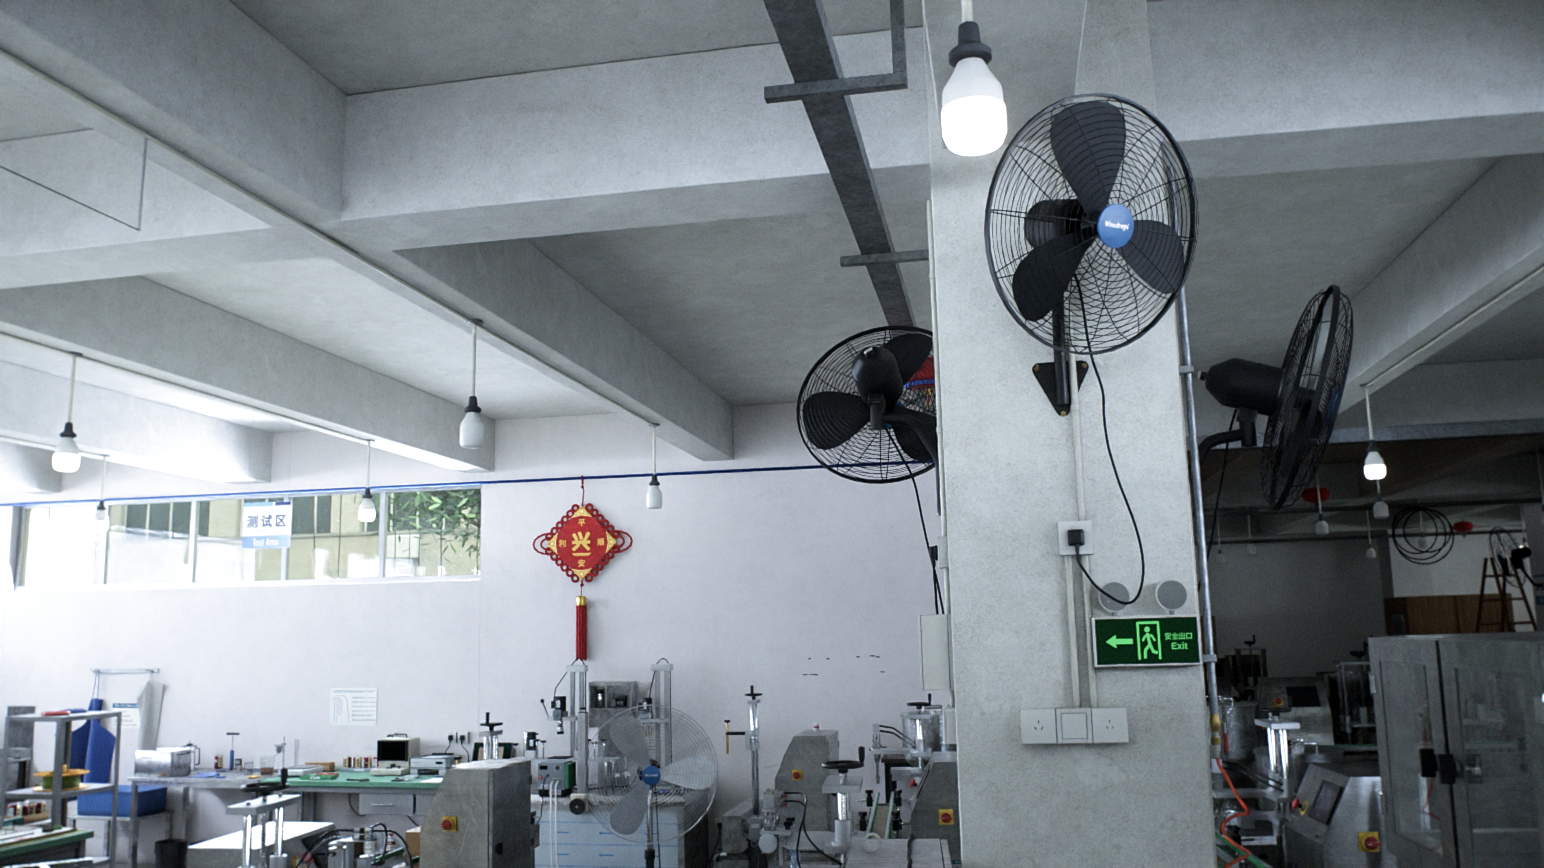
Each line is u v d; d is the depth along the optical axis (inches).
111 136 120.20
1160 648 114.94
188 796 377.97
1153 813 114.30
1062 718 115.98
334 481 387.85
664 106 140.45
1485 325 282.13
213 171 129.41
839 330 275.38
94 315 209.20
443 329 266.43
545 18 132.37
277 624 383.75
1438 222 203.86
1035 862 115.71
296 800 133.53
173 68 116.58
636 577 362.57
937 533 346.89
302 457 391.58
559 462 373.43
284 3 127.37
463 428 190.99
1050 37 104.75
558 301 220.87
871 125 134.98
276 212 141.36
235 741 380.14
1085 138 106.89
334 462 388.95
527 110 143.98
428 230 151.20
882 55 136.09
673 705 354.04
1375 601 745.68
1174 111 128.42
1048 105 118.68
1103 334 122.61
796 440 359.60
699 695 352.99
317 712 376.11
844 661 346.25
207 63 121.95
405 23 132.51
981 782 117.92
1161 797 114.39
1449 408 321.66
